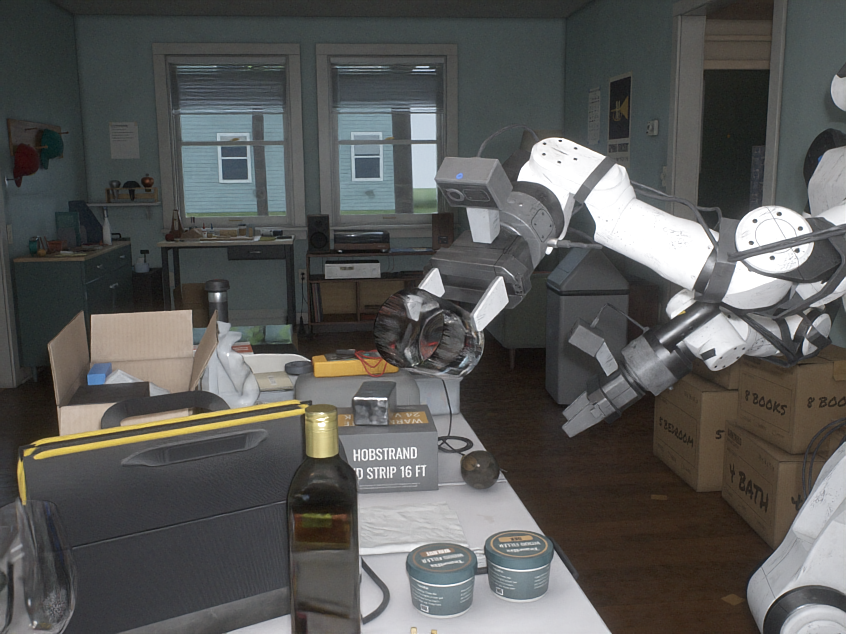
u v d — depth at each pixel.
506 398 4.620
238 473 0.948
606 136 5.826
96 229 5.962
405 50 6.627
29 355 5.055
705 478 3.254
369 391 1.400
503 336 5.235
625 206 0.956
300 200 6.744
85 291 5.026
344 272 6.453
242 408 1.046
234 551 0.938
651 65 4.975
